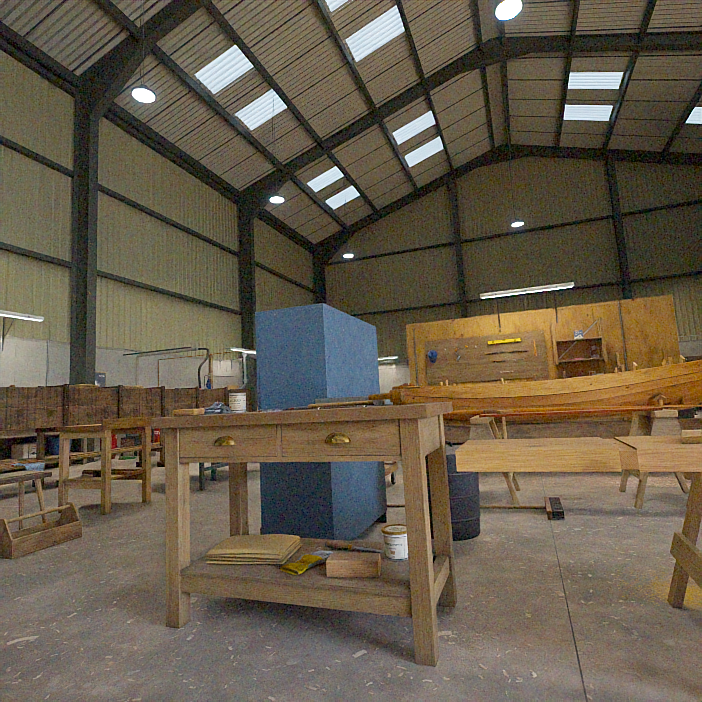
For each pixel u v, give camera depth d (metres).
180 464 1.965
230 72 11.249
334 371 2.668
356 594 1.638
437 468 2.007
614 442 1.659
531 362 8.404
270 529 2.585
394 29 11.721
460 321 8.950
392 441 1.636
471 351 8.803
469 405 5.375
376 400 1.807
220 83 11.472
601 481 4.397
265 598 1.762
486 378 8.658
